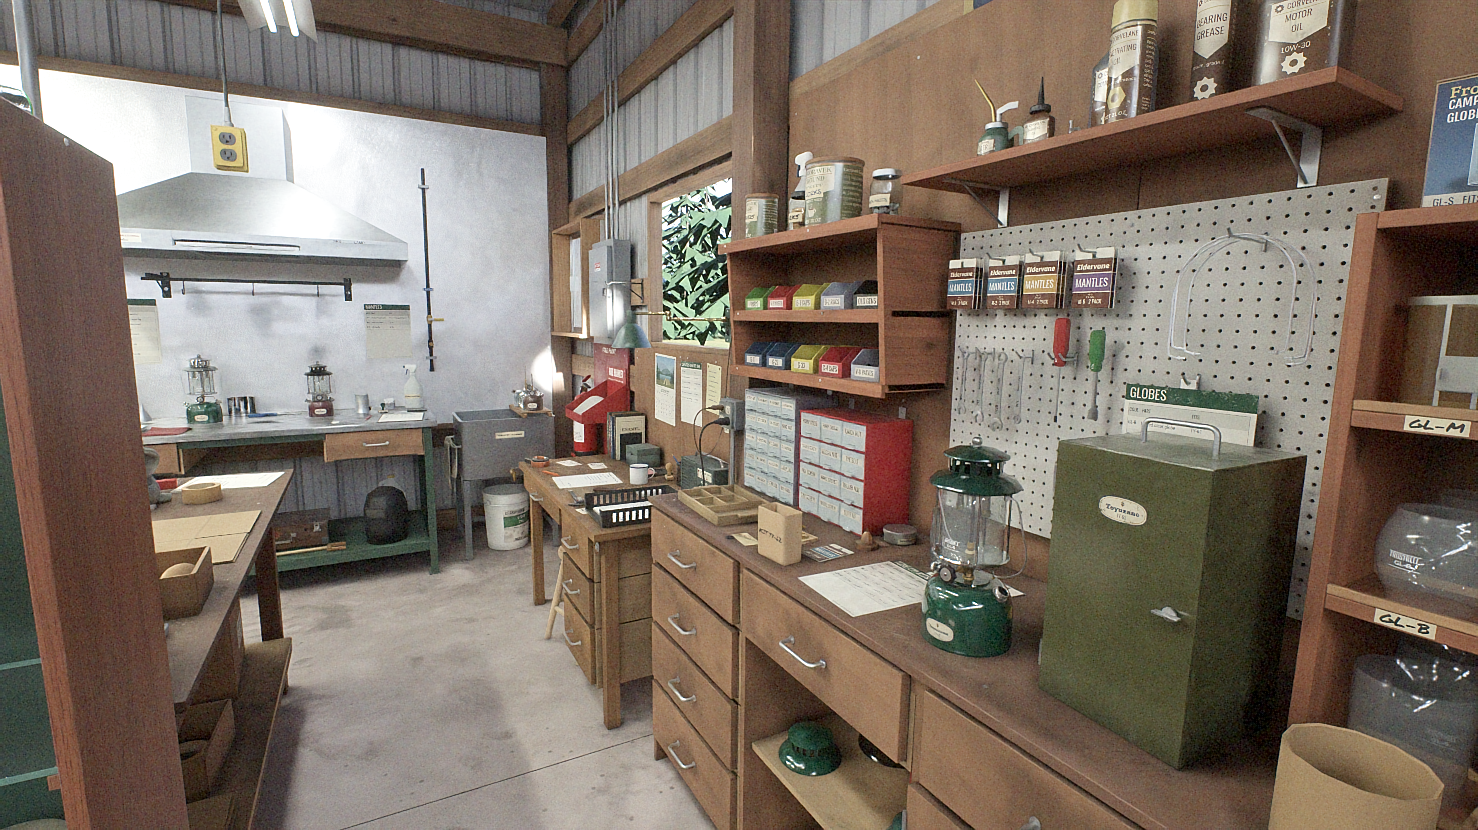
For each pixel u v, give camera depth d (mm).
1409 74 888
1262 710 912
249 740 1917
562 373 4718
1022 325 1425
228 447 3931
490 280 4431
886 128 1787
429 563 3965
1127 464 873
